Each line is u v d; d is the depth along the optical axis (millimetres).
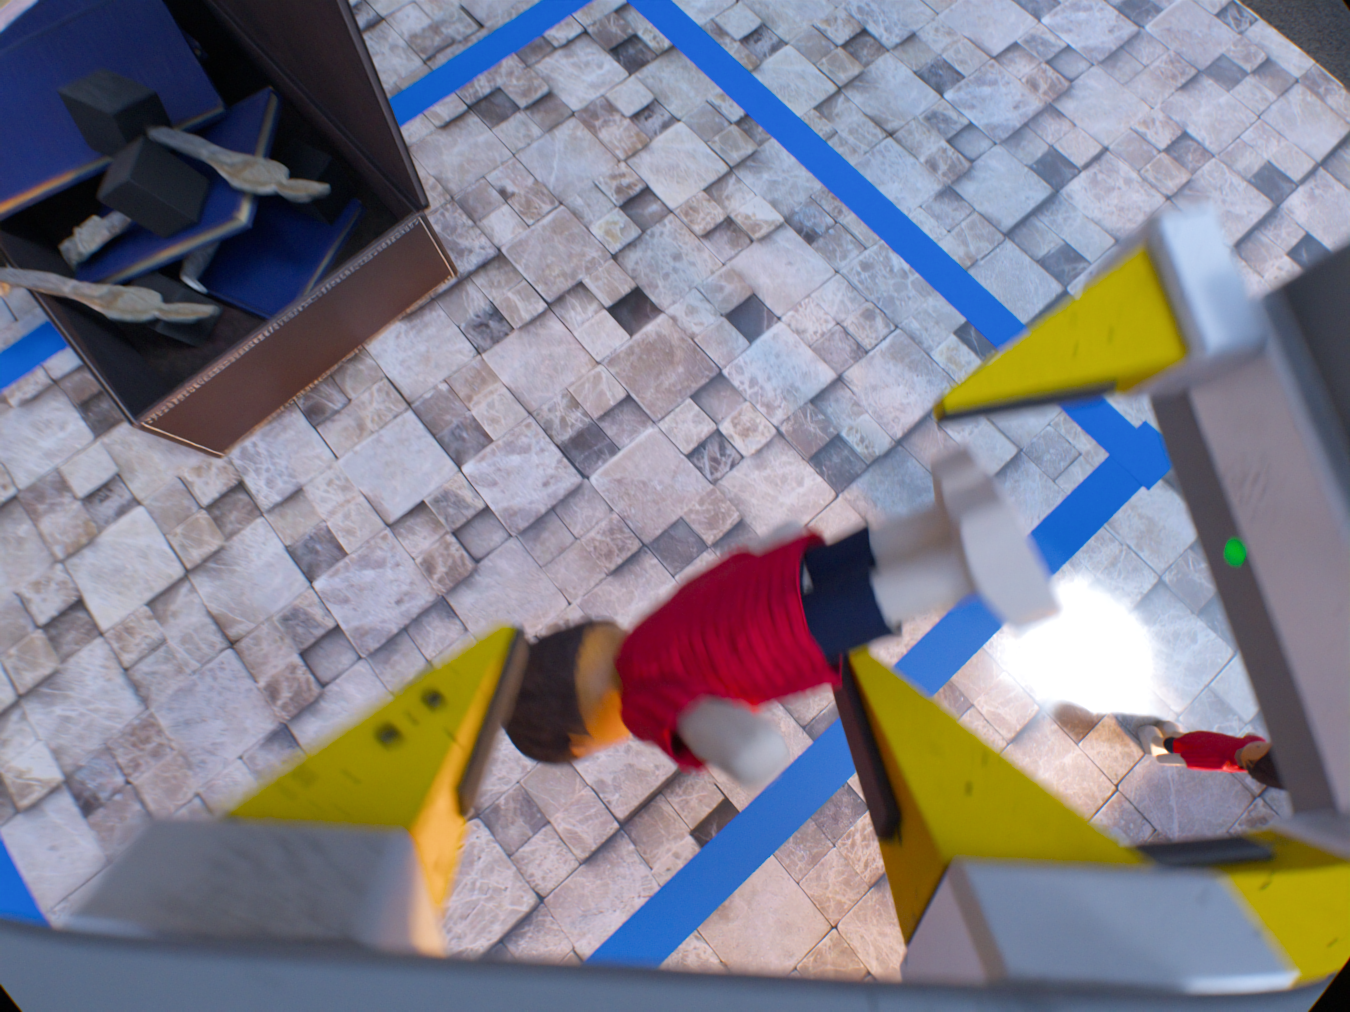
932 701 85
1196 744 365
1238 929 53
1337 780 97
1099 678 419
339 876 54
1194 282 100
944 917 58
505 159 521
